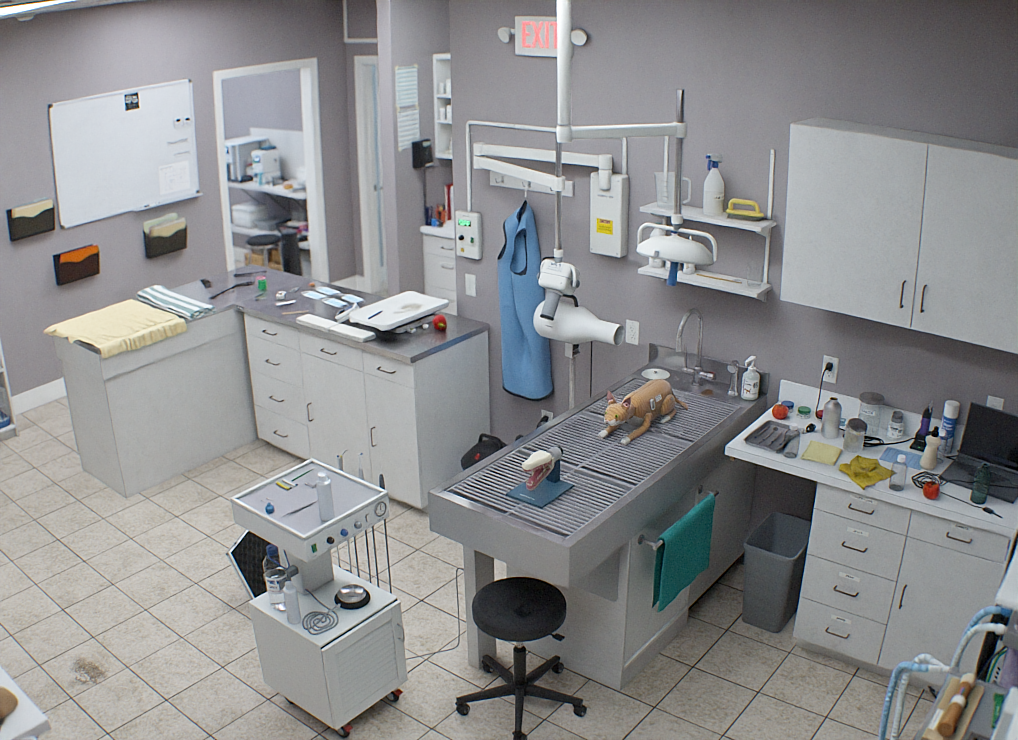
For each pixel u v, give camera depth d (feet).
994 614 8.843
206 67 22.763
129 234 22.158
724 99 12.957
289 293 18.643
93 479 17.737
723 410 13.719
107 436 16.803
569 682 12.527
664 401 13.034
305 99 25.895
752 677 12.455
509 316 16.029
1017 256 10.085
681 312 14.456
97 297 21.800
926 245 10.786
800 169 11.537
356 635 11.120
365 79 26.356
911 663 8.683
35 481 17.572
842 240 11.468
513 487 12.411
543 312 14.131
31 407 20.808
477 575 12.284
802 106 12.270
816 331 13.145
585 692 12.325
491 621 11.138
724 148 13.196
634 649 12.440
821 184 11.422
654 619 12.724
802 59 12.051
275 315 17.414
